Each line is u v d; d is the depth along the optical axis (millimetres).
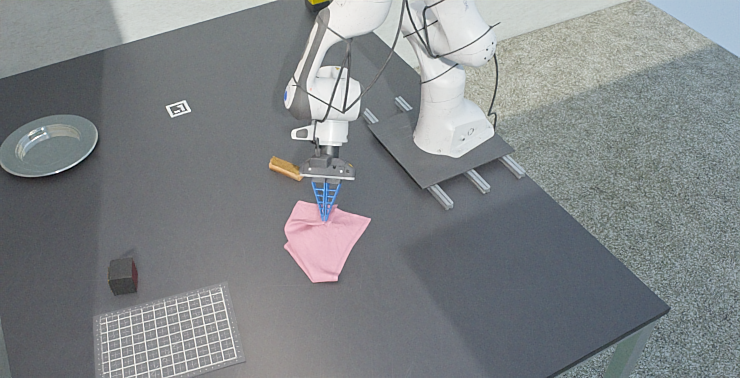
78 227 1697
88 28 2719
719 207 2849
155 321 1485
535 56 3690
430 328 1454
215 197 1760
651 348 2375
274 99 2056
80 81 2153
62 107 2057
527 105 3383
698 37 3779
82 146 1887
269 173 1820
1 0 2506
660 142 3155
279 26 2358
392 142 1857
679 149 3116
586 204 2883
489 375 1370
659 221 2802
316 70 1438
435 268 1571
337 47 2252
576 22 3928
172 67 2195
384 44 2257
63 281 1575
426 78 1692
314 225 1652
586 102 3387
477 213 1693
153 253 1629
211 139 1929
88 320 1495
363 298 1516
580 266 1563
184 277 1573
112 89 2117
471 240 1630
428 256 1598
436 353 1410
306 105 1463
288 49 2252
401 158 1809
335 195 1623
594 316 1464
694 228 2769
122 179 1819
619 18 3946
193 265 1598
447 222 1674
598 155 3103
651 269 2624
